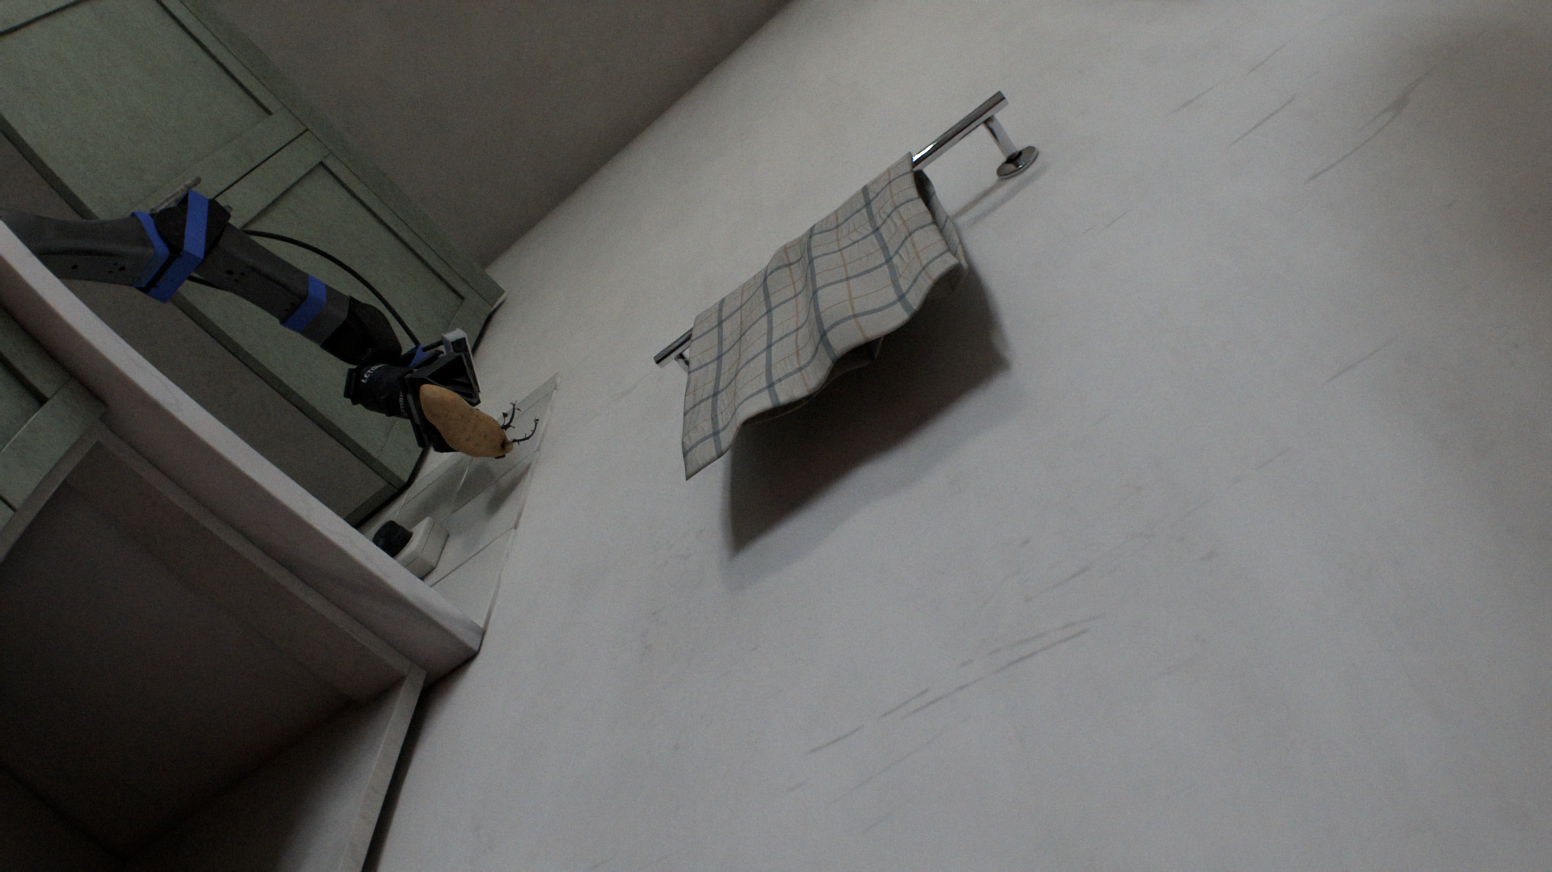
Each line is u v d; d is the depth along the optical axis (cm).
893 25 142.8
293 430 138.1
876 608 55.0
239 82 169.3
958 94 104.2
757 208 125.2
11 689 90.8
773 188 126.6
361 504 144.8
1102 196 69.7
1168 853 34.5
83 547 81.0
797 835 47.4
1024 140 85.1
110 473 74.9
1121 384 54.3
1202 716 37.5
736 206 132.6
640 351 116.9
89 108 131.7
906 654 50.9
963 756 44.0
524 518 103.5
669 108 229.4
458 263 194.8
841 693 52.2
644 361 113.2
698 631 65.6
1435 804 27.8
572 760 65.2
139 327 129.7
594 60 224.8
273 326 140.3
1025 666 45.2
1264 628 38.2
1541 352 35.4
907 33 134.7
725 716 57.4
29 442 65.2
